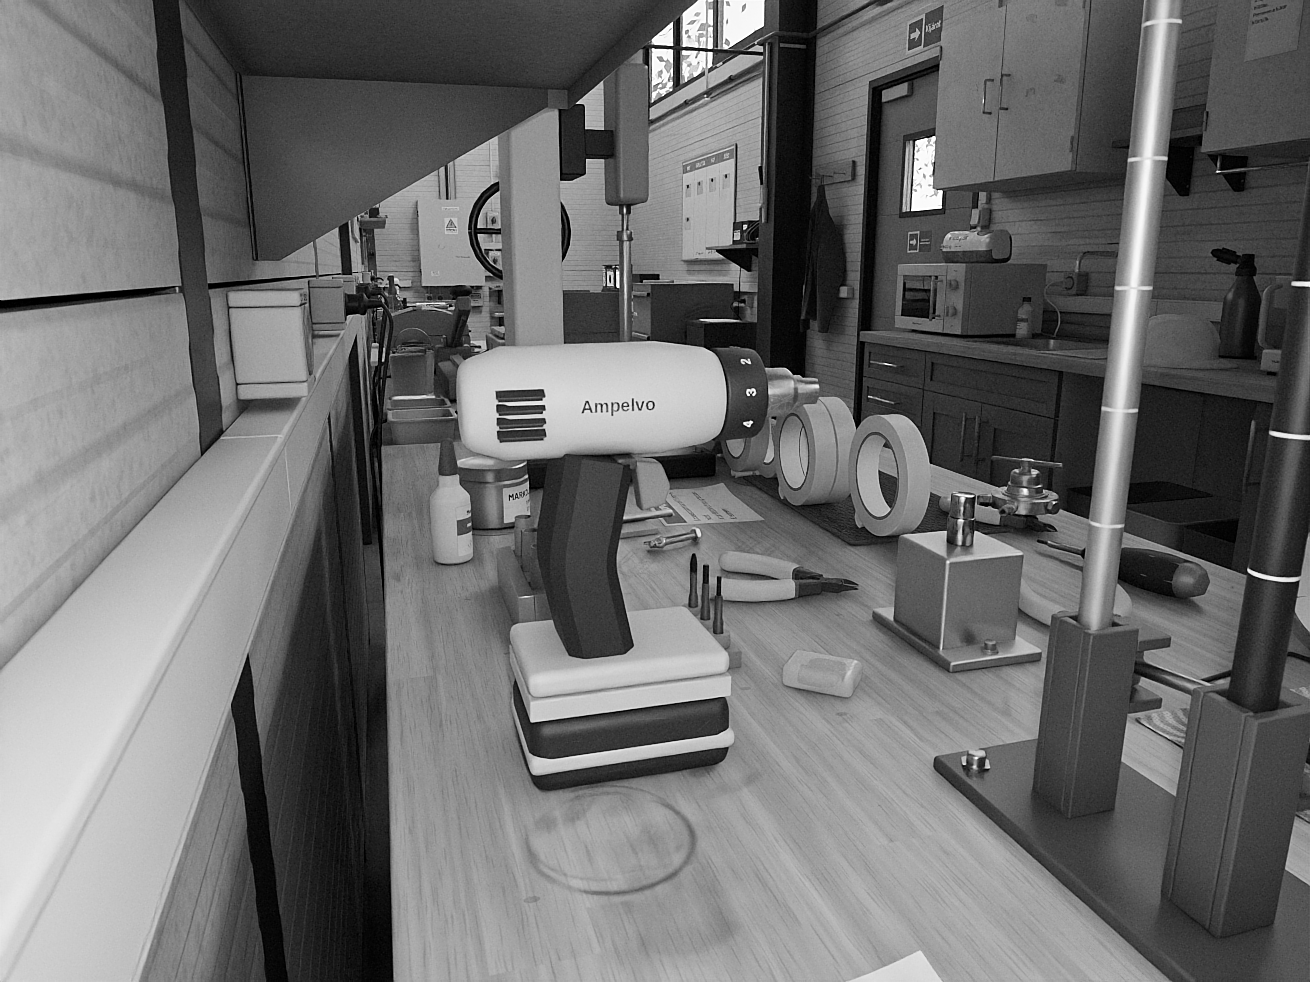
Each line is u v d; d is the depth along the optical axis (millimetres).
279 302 635
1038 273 3375
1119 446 380
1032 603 665
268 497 470
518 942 348
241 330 632
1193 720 340
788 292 5617
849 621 666
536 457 430
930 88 4274
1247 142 2326
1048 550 831
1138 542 854
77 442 309
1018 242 3688
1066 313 3454
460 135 807
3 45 263
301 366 648
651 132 8385
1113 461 382
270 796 666
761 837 413
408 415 1510
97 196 346
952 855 399
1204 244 2848
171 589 288
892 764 473
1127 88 2923
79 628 256
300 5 617
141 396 395
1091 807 413
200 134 567
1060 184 3393
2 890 147
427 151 802
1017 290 3367
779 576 750
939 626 595
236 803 541
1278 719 317
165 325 444
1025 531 891
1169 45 344
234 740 545
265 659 694
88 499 314
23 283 270
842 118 4992
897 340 3462
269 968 605
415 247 8833
